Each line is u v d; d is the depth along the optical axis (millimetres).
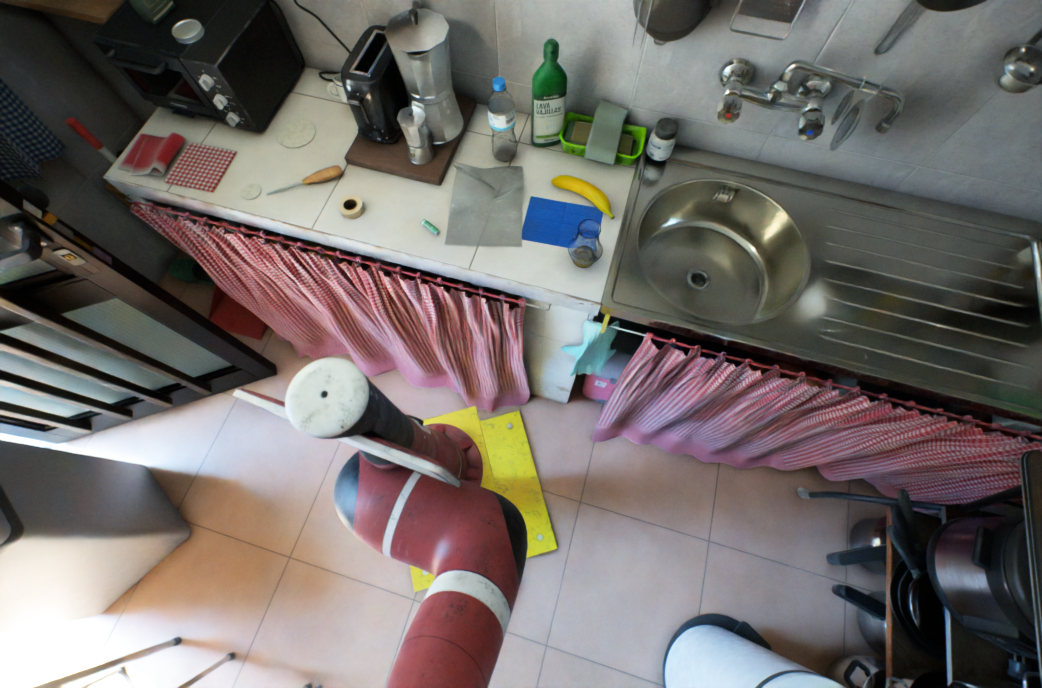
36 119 1380
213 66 1011
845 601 1545
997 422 1000
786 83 899
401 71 999
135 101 1670
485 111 1224
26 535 1091
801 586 1562
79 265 1065
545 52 957
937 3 706
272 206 1115
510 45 1064
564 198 1118
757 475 1697
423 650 467
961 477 1276
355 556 1606
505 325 1190
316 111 1228
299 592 1566
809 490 1677
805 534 1622
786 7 822
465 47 1101
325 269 1196
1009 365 957
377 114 1070
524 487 1675
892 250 1062
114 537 1326
